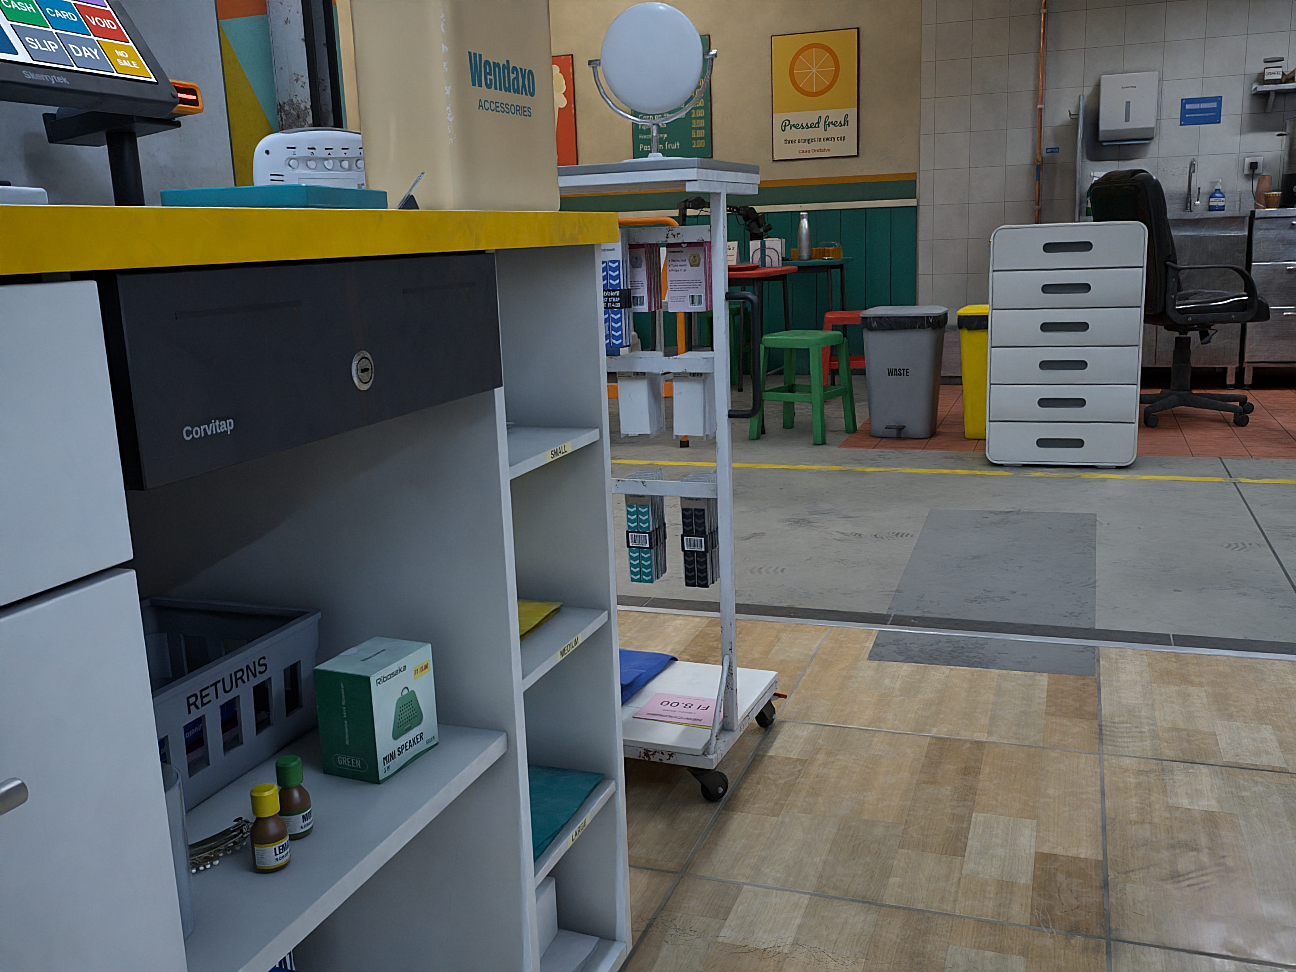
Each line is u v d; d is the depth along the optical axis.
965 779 1.967
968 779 1.966
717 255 1.795
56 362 0.557
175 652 1.162
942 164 6.935
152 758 0.625
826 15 6.980
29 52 0.831
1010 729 2.153
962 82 6.807
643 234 1.833
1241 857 1.700
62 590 0.574
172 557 1.173
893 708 2.266
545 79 1.142
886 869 1.701
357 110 6.827
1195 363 6.143
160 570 1.182
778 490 4.192
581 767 1.350
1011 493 4.011
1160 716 2.186
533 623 1.222
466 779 1.015
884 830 1.811
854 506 3.909
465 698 1.093
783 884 1.672
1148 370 6.800
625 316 1.841
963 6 6.722
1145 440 4.863
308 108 1.434
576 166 1.739
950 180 6.939
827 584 3.067
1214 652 2.486
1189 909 1.578
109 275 0.595
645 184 1.773
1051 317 4.284
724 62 7.232
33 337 0.544
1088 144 6.657
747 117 7.256
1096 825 1.803
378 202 0.881
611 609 1.296
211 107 1.342
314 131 1.172
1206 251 6.017
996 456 4.444
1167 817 1.819
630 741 1.911
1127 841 1.754
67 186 1.156
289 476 1.106
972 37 6.740
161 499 1.162
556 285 1.236
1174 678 2.362
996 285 4.315
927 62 6.846
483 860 1.125
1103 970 1.457
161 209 0.614
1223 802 1.859
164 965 0.639
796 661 2.530
